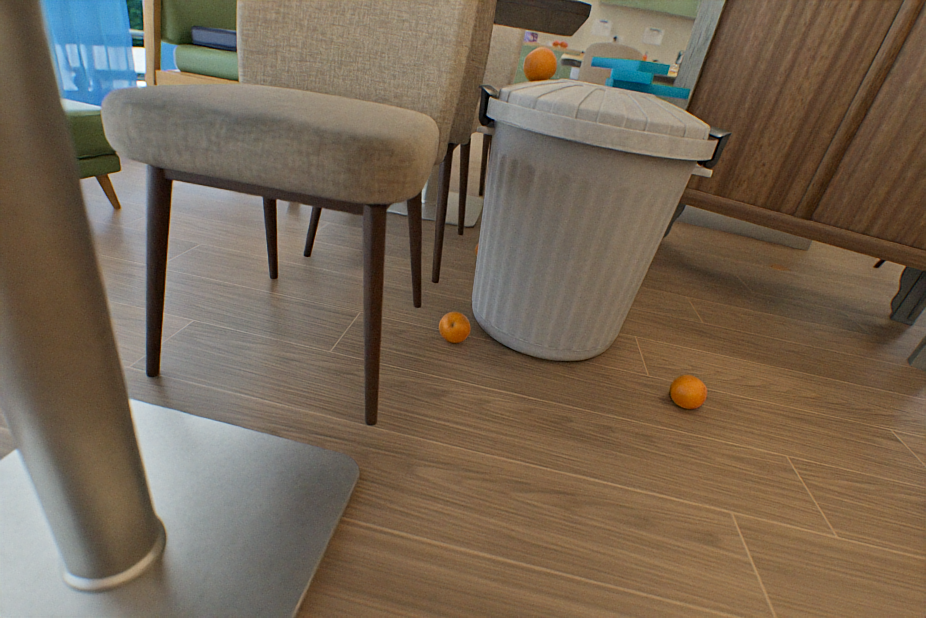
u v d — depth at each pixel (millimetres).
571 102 804
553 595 598
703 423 964
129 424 469
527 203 913
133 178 1758
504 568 620
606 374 1070
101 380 418
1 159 305
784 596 646
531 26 1862
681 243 2112
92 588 506
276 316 1072
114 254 1212
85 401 411
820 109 1304
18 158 311
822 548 728
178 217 1492
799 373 1215
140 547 526
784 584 662
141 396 789
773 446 933
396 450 774
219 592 529
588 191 852
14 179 314
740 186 1469
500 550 643
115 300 1028
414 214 1023
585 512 721
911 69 1182
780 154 1386
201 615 506
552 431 873
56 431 408
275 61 915
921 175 1234
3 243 326
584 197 860
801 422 1021
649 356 1172
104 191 1441
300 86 935
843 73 1254
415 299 1189
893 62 1196
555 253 925
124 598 508
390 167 605
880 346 1450
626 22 6266
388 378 937
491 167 1005
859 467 916
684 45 6274
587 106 799
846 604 649
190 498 626
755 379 1153
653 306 1447
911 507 840
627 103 823
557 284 958
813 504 809
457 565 614
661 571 651
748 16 1326
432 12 862
